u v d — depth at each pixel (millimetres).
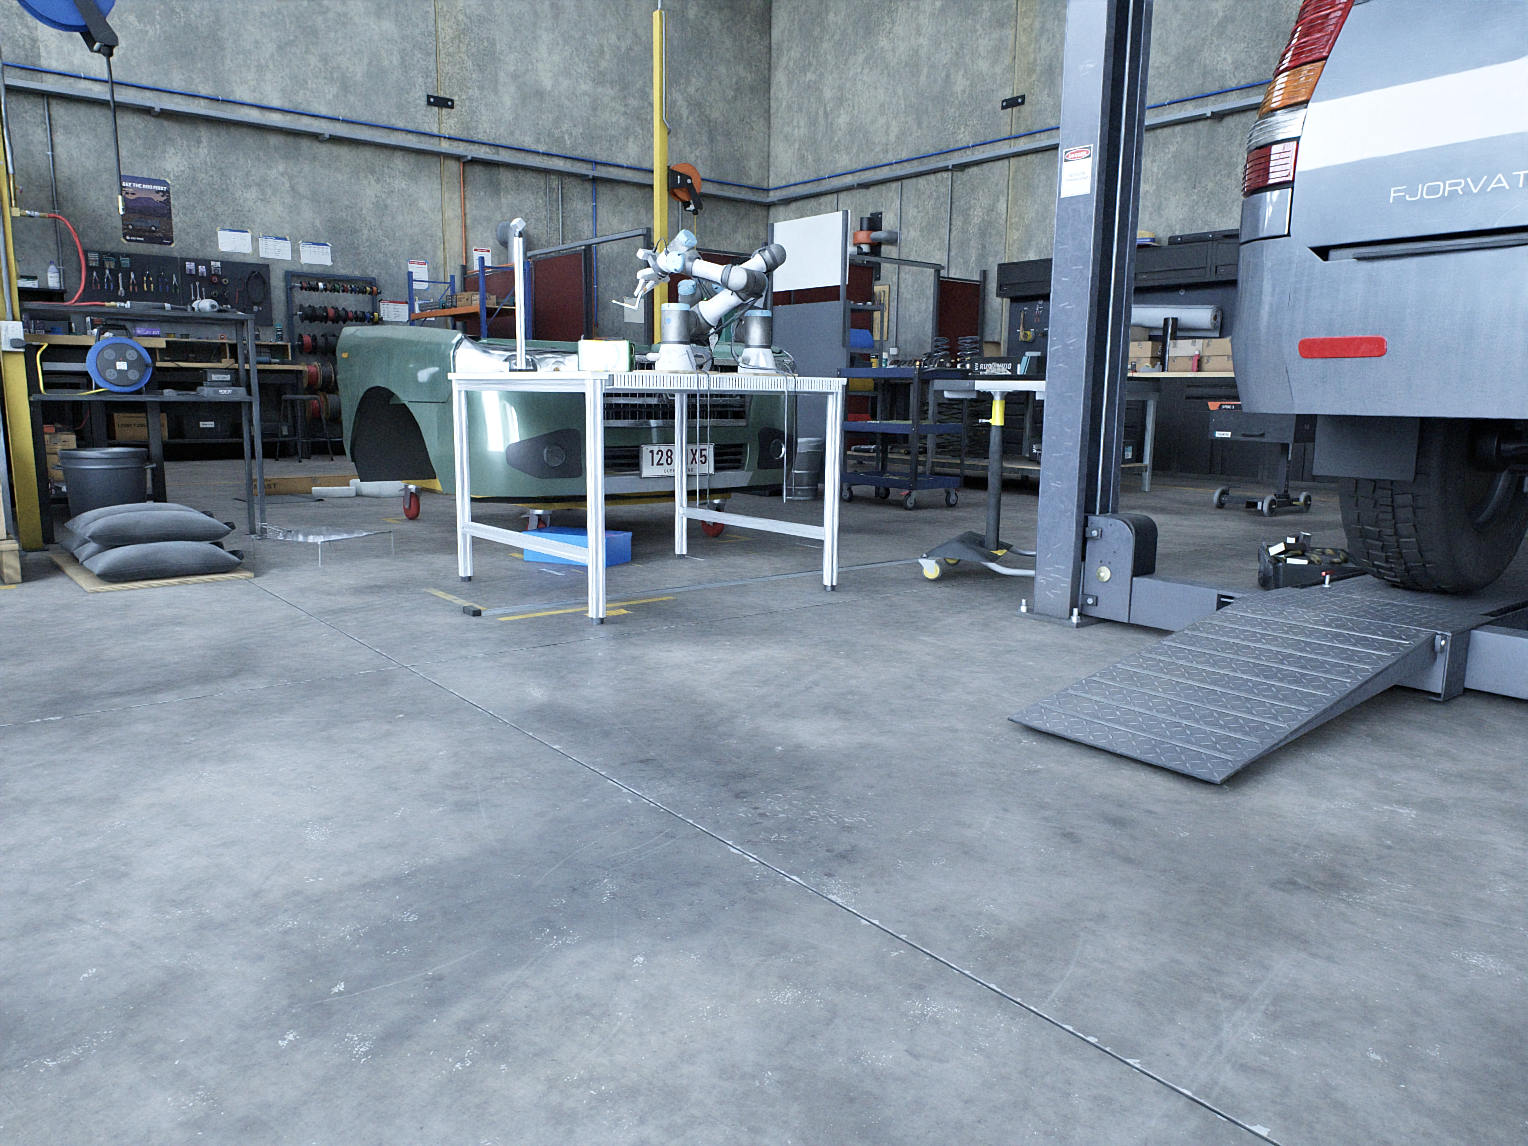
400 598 3601
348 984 1266
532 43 12157
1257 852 1671
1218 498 6927
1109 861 1632
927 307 12503
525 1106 1055
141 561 3749
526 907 1461
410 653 2854
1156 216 10179
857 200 13219
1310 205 2110
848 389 7094
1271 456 8945
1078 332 3212
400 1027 1182
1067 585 3327
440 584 3870
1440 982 1304
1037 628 3271
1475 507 3027
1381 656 2364
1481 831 1766
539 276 10501
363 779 1930
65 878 1527
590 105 12705
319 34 10768
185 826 1713
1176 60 9881
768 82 14250
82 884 1510
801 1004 1238
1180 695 2280
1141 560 3234
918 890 1527
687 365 3358
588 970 1304
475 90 11827
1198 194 9839
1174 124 9954
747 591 3816
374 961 1318
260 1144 997
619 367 3526
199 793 1853
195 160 10245
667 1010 1222
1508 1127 1044
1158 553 4899
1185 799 1889
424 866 1582
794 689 2558
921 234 12469
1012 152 11177
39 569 4066
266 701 2400
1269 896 1524
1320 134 2093
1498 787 1969
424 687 2531
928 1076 1110
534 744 2134
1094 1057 1146
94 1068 1104
